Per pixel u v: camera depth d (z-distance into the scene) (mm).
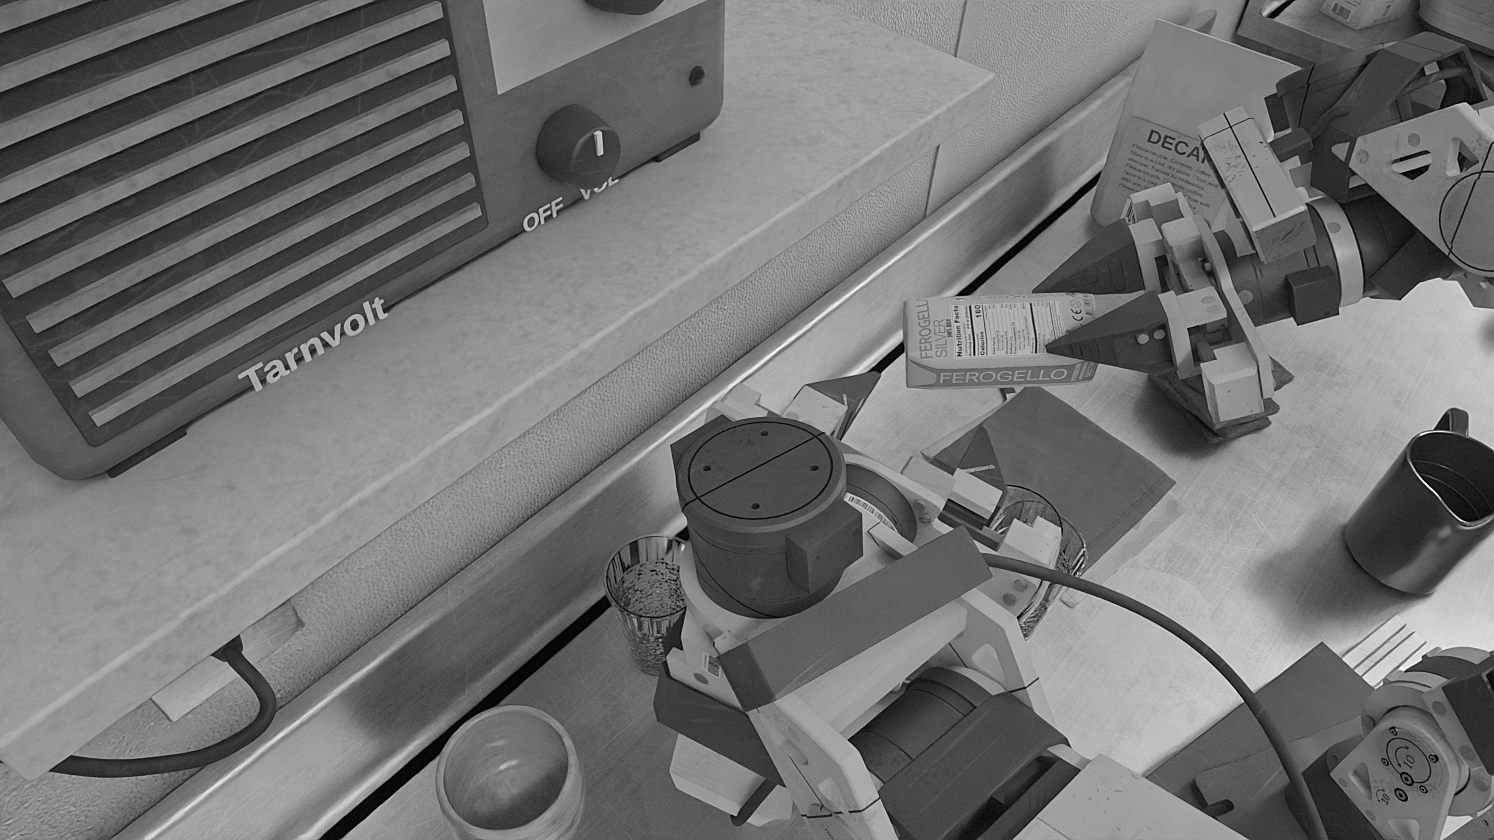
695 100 369
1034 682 323
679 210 362
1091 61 1095
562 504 688
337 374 300
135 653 234
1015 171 998
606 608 751
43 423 239
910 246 899
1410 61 424
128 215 226
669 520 802
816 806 314
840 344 885
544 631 732
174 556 253
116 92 208
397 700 635
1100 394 923
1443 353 979
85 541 255
